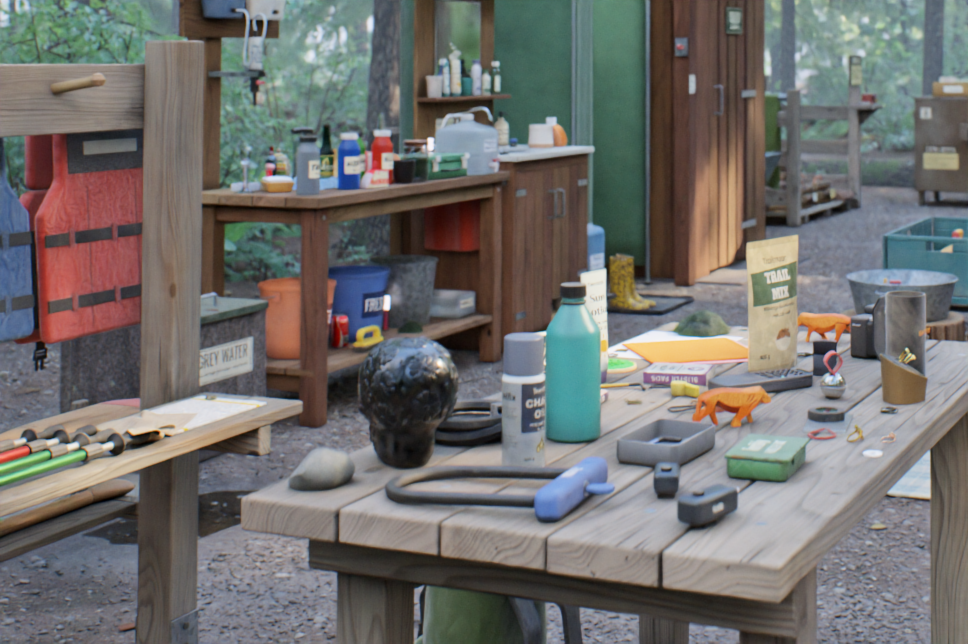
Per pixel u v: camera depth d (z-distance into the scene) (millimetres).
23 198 3240
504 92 8217
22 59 10858
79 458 2750
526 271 6930
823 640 3464
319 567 1868
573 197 7379
